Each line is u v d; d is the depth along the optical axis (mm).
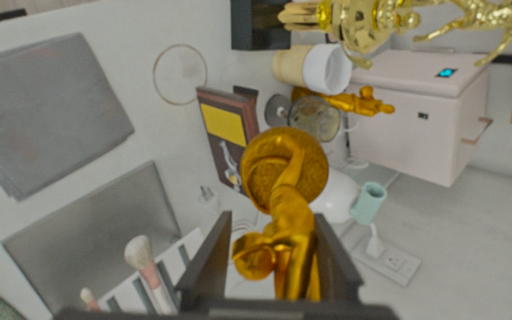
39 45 346
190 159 513
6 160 345
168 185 495
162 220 497
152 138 462
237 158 468
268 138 255
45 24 350
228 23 507
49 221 391
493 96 741
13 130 343
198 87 486
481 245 636
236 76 540
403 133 670
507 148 765
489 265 597
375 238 640
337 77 563
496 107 746
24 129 350
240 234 627
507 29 284
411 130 653
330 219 521
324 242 123
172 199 506
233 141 455
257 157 262
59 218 397
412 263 624
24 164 357
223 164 511
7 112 337
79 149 391
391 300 574
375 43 371
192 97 492
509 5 277
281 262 151
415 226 708
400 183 839
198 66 487
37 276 394
